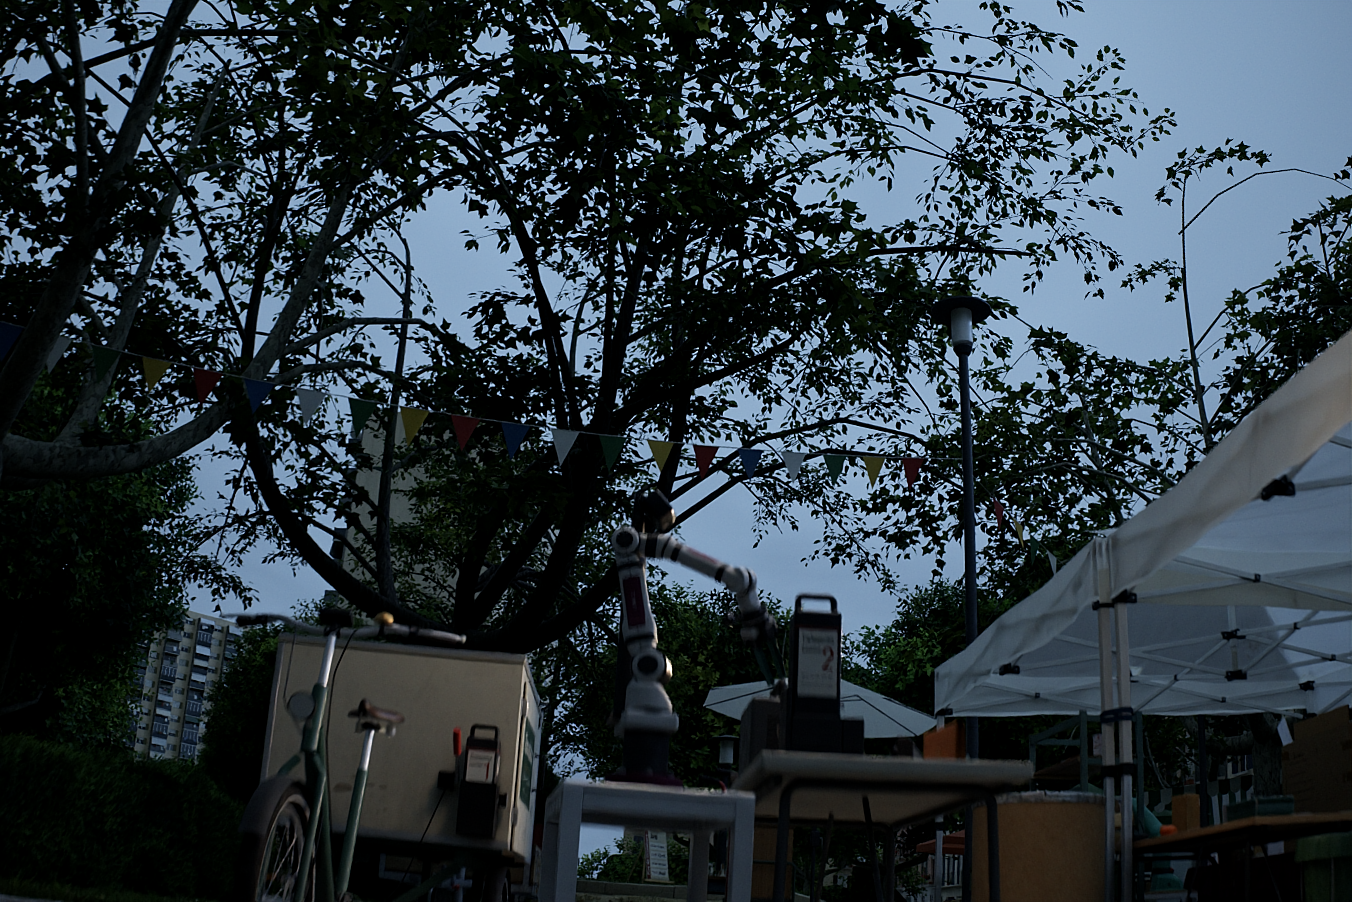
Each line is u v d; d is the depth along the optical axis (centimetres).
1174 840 454.7
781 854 252.9
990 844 255.6
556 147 1050.4
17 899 372.5
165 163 1092.5
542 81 950.6
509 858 445.4
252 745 1327.0
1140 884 541.0
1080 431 2031.9
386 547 1544.7
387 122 781.1
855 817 346.4
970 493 987.3
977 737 913.4
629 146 956.1
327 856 309.0
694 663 3797.3
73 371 1018.1
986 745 3505.3
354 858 469.3
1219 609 771.1
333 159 1117.6
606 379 1194.0
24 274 1158.4
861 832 4550.8
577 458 1186.3
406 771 399.4
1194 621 778.9
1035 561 1393.7
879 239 879.7
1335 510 523.7
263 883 269.3
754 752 288.9
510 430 857.7
